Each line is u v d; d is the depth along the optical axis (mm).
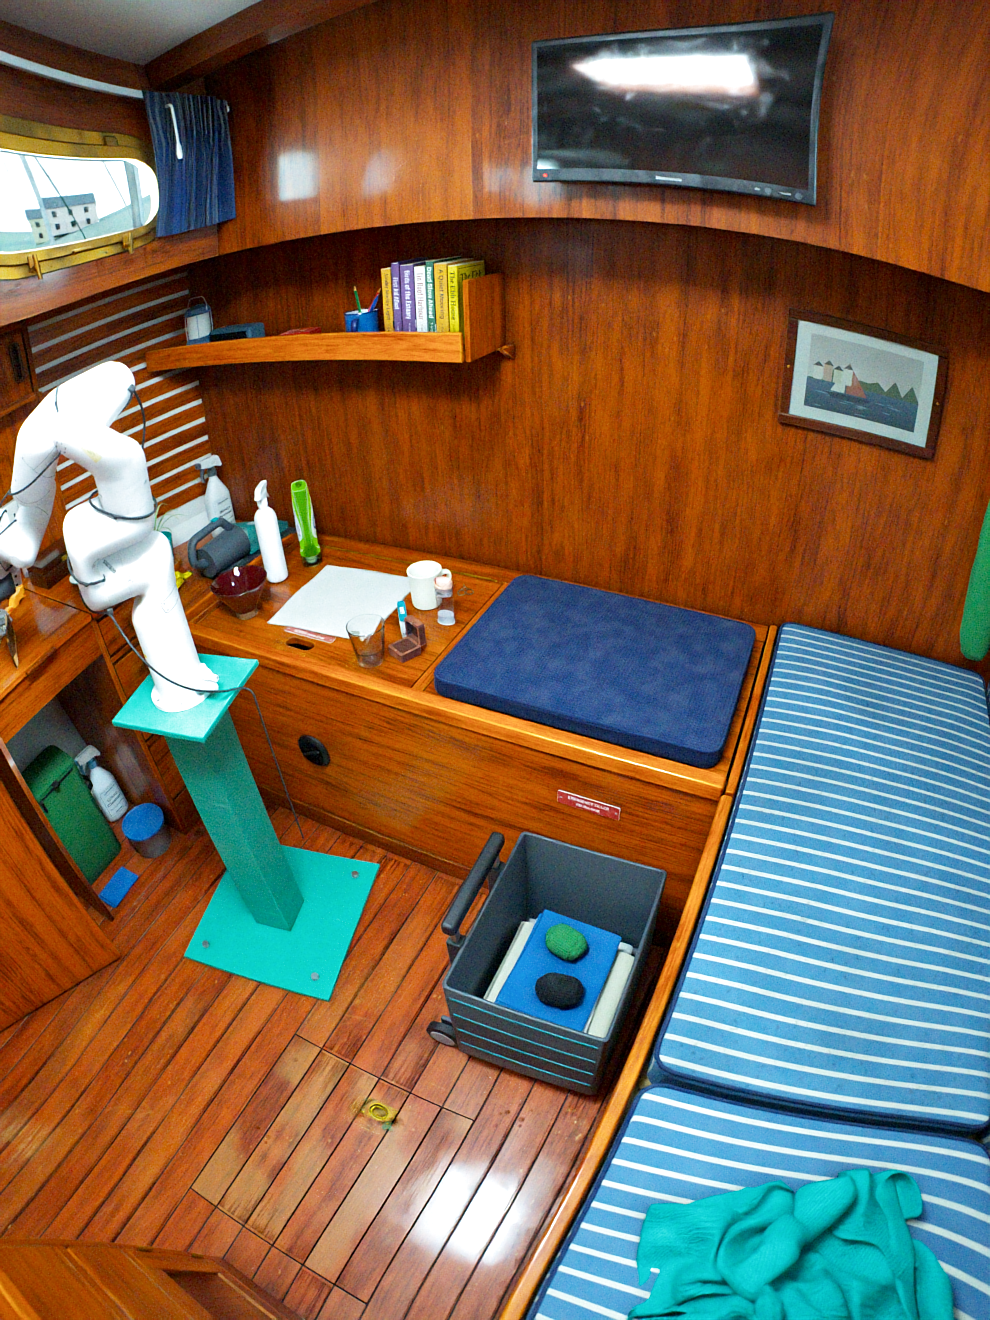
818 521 1435
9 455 1382
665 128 775
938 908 941
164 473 1918
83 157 880
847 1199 549
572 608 1595
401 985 1492
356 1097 1261
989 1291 515
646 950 1350
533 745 1333
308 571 1861
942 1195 583
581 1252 588
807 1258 532
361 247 1443
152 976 1445
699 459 1470
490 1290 909
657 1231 592
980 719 1300
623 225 1212
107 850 1693
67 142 853
